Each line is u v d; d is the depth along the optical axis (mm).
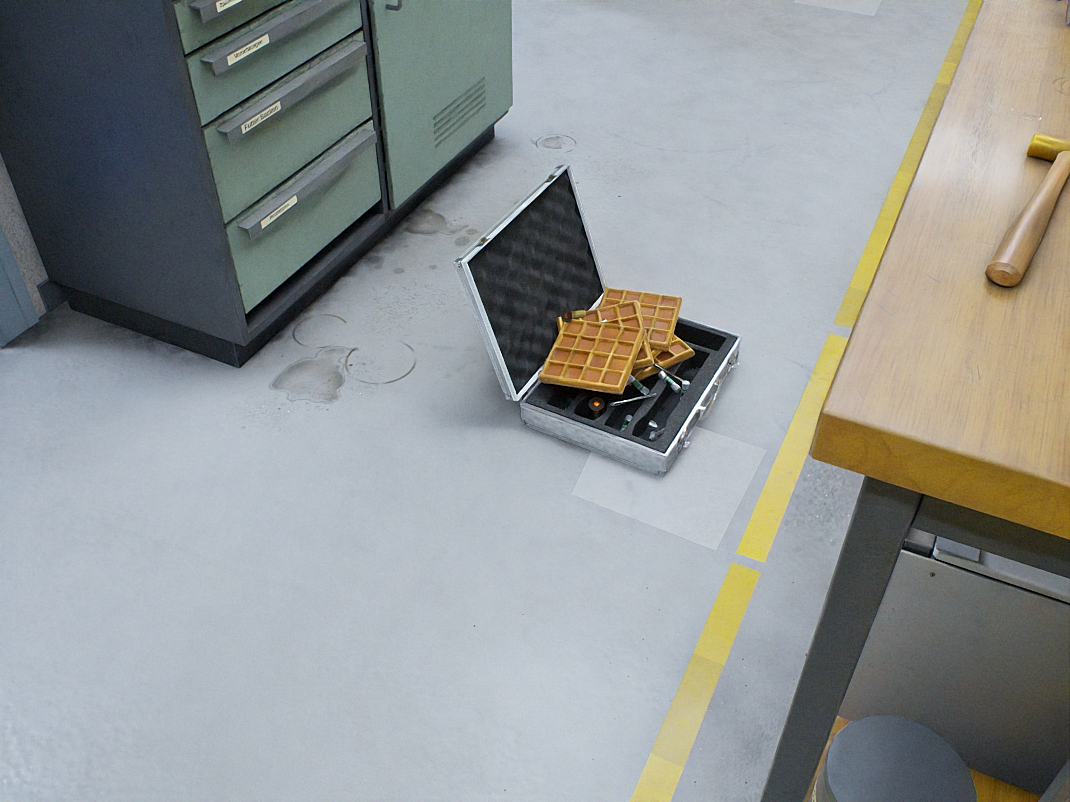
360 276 2294
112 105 1714
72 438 1888
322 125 1989
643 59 3223
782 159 2719
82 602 1602
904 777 1021
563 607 1596
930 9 3564
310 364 2055
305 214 2026
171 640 1548
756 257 2356
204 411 1946
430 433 1900
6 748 1410
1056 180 758
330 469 1828
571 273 2036
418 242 2403
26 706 1460
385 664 1516
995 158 814
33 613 1585
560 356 1899
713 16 3506
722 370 1978
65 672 1504
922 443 565
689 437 1892
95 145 1800
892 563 645
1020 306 660
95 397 1977
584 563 1664
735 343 2017
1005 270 666
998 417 578
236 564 1661
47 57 1714
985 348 627
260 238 1915
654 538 1705
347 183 2131
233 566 1658
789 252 2372
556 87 3062
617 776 1381
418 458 1849
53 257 2083
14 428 1909
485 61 2508
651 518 1739
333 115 2013
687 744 1417
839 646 716
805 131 2844
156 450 1864
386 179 2432
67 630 1561
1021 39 1003
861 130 2850
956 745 1224
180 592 1617
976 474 561
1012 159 813
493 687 1486
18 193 1999
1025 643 1073
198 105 1658
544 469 1828
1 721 1442
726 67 3177
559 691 1482
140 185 1812
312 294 2207
